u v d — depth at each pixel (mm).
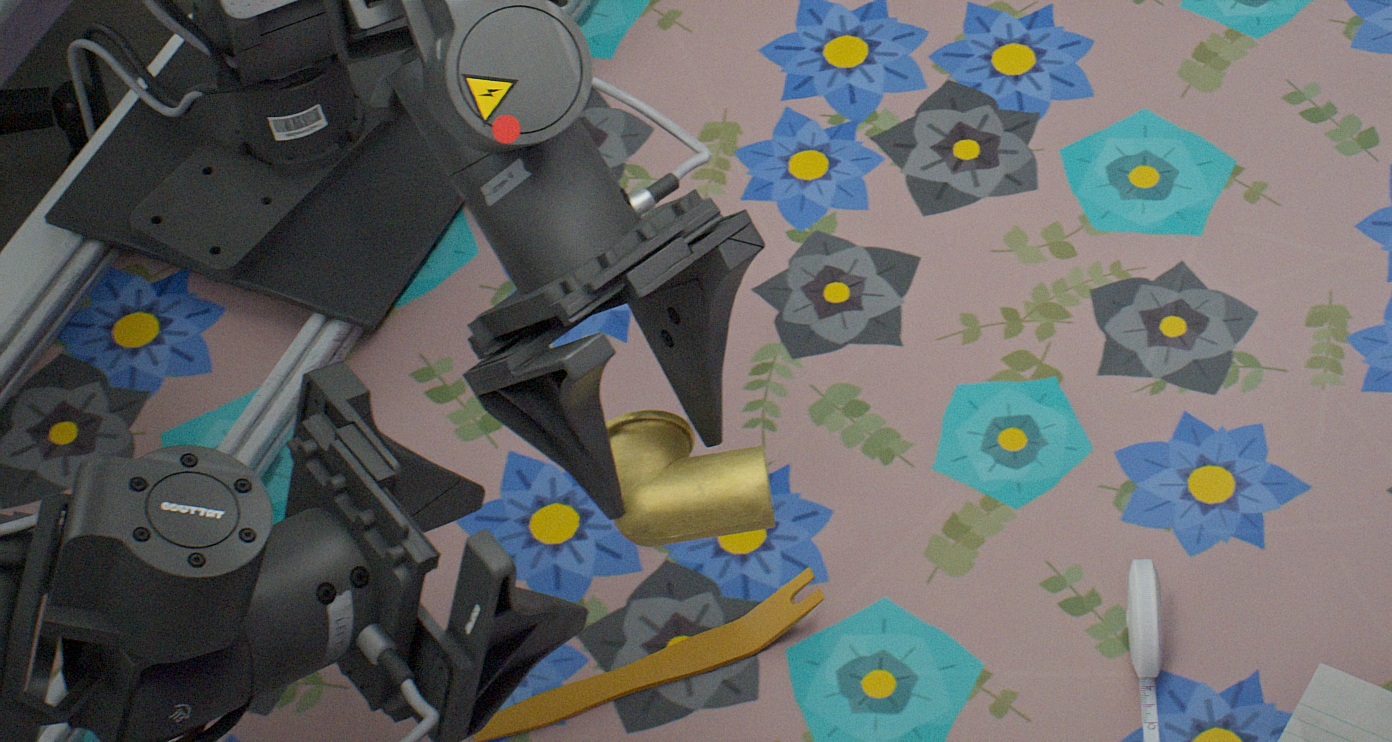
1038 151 2011
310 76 1923
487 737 1748
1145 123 2024
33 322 1913
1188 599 1800
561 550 1829
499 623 1454
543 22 1431
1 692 1340
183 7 3362
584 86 1434
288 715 1764
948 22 2081
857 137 2021
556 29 1432
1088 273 1948
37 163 3230
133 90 2002
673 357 1570
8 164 3230
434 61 1444
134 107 2011
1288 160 2002
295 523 1421
